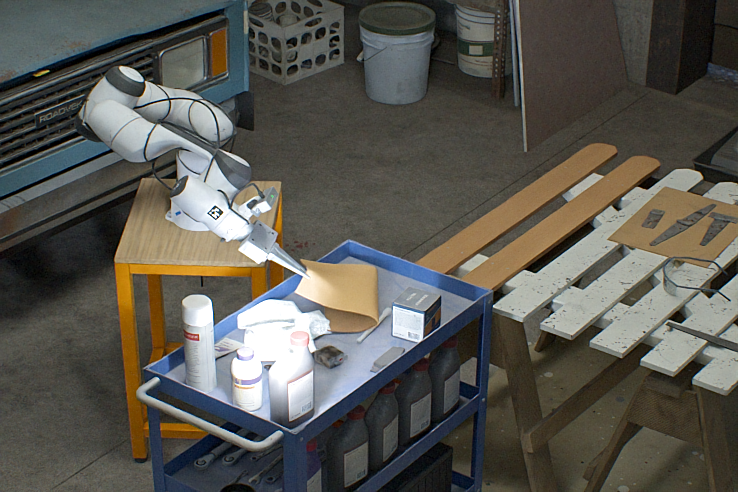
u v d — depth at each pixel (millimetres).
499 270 4558
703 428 4282
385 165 6614
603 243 4680
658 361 4195
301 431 3753
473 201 6375
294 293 4319
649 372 4297
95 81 5261
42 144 5161
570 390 5346
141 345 5551
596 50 7019
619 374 4960
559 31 6806
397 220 6252
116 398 5299
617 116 6988
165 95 4505
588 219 4806
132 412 4916
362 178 6523
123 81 4292
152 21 5373
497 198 6396
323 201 6370
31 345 5545
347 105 7059
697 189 5390
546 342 5519
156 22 5375
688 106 7074
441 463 4449
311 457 3946
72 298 5790
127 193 5560
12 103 5010
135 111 4460
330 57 7403
